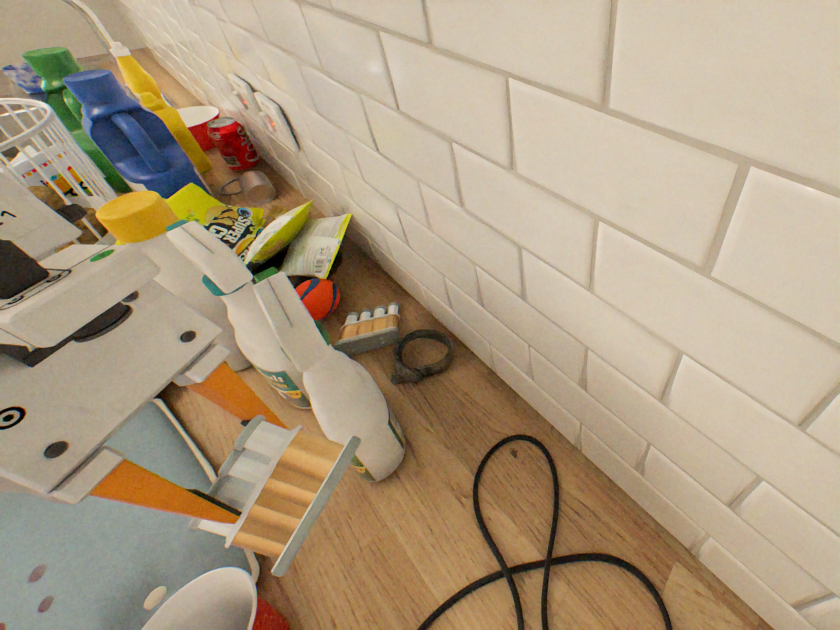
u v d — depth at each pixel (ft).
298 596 1.174
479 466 1.451
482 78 0.818
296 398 1.526
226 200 2.662
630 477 1.311
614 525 1.342
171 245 1.410
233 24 1.848
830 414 0.643
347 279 2.156
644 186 0.674
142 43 4.783
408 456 1.482
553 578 1.229
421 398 1.657
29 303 0.411
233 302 1.303
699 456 0.966
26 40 4.382
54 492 0.554
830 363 0.597
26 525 1.185
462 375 1.745
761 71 0.469
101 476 0.591
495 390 1.698
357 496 1.376
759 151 0.515
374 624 1.135
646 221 0.710
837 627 0.927
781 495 0.836
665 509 1.251
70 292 0.434
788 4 0.421
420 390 1.684
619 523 1.347
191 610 0.966
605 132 0.673
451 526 1.321
